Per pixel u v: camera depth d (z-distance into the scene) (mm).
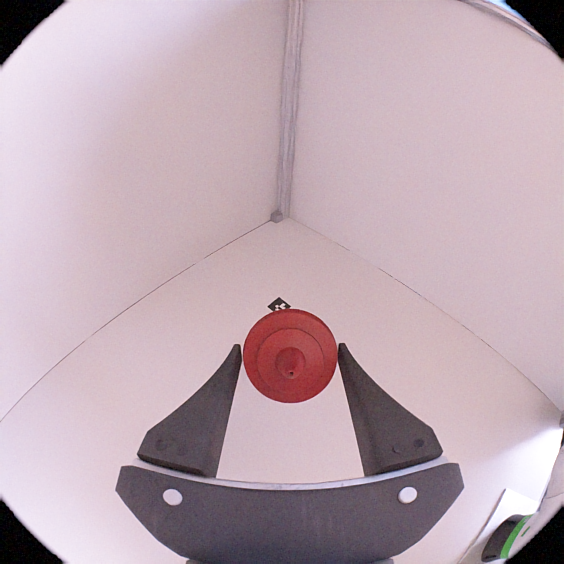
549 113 119
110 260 427
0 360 217
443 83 269
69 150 238
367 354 482
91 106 220
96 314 451
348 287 606
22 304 266
